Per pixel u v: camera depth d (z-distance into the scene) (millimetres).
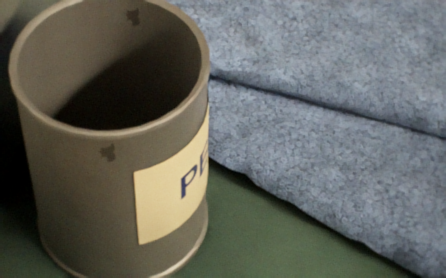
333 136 473
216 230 458
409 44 487
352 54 484
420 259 437
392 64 480
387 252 445
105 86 447
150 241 419
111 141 367
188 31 403
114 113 461
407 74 476
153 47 427
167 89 441
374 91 469
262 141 473
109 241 414
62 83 433
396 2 505
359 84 472
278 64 479
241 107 483
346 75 475
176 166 393
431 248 438
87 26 419
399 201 453
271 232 458
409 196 454
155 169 386
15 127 472
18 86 379
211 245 453
